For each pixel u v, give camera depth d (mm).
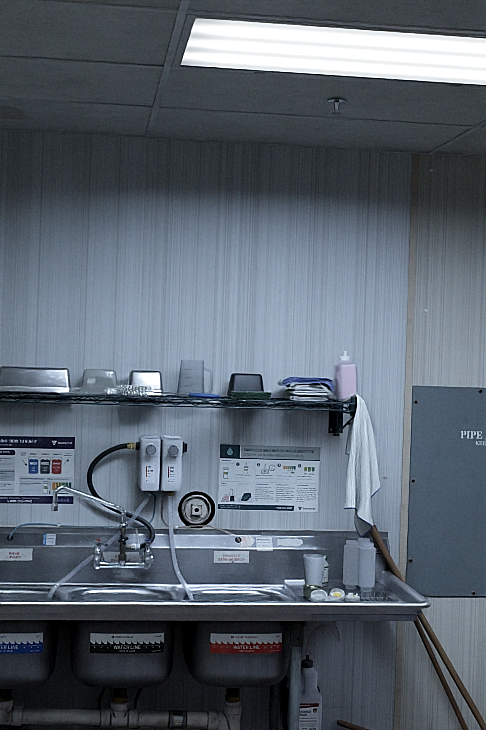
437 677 5071
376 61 3527
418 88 3863
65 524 4857
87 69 3752
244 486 4953
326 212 4992
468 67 3563
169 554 4864
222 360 4938
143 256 4890
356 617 4345
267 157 4957
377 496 5030
